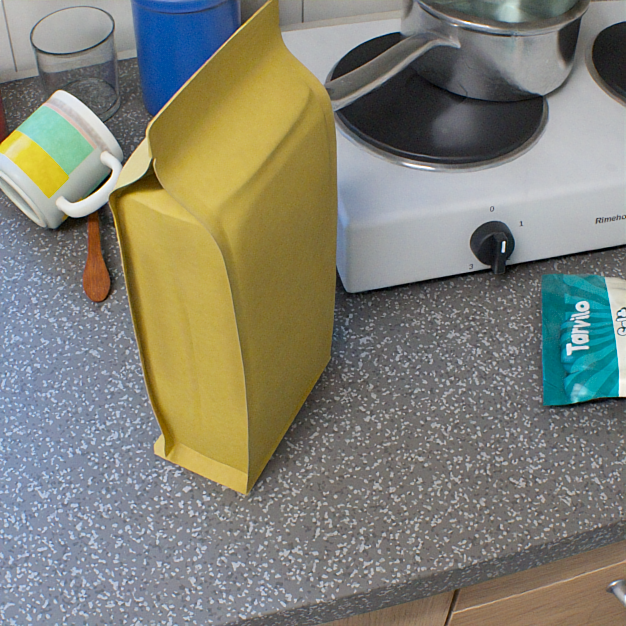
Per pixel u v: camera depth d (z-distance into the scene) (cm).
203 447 67.2
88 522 65.7
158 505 66.7
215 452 67.0
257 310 55.9
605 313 73.2
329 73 84.9
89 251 79.4
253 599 62.4
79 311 77.7
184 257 52.3
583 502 67.0
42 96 95.7
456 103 81.7
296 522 66.1
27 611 61.2
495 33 75.9
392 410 72.0
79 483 67.7
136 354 75.0
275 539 65.2
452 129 79.2
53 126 78.1
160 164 48.0
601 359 71.1
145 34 85.8
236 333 56.1
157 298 56.8
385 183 76.4
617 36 89.0
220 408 62.3
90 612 61.4
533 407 72.2
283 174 53.8
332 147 59.2
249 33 52.3
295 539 65.2
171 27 83.9
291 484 68.0
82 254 81.7
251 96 53.2
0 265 80.8
